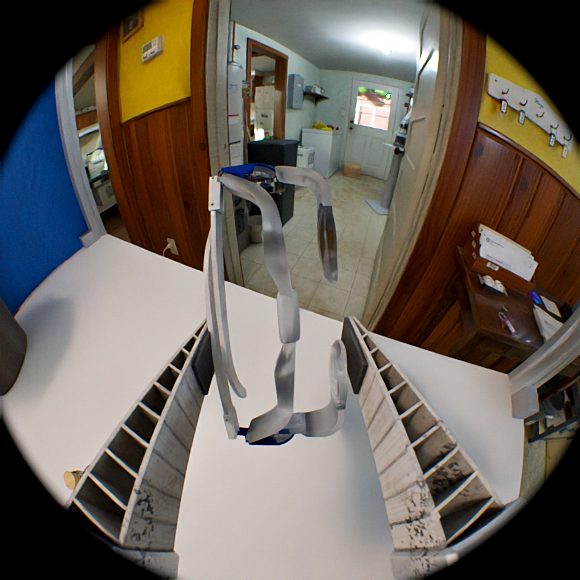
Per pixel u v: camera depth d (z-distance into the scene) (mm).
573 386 370
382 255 1315
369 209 2537
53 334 220
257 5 583
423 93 593
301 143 3051
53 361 186
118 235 1988
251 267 1619
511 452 123
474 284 432
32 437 85
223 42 422
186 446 54
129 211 1050
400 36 815
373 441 59
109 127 653
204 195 850
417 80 700
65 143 224
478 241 444
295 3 574
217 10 278
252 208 1999
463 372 228
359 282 1553
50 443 99
